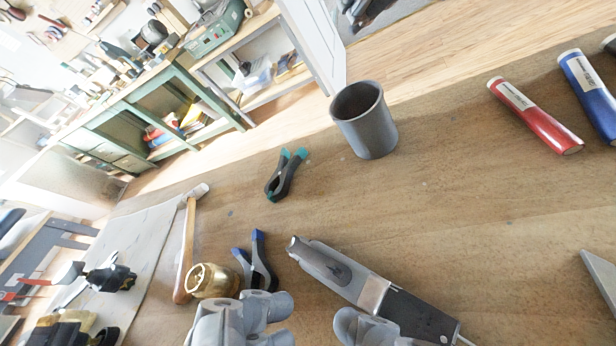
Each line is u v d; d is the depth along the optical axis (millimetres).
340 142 428
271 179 441
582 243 211
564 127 249
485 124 309
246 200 477
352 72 2071
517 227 237
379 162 362
